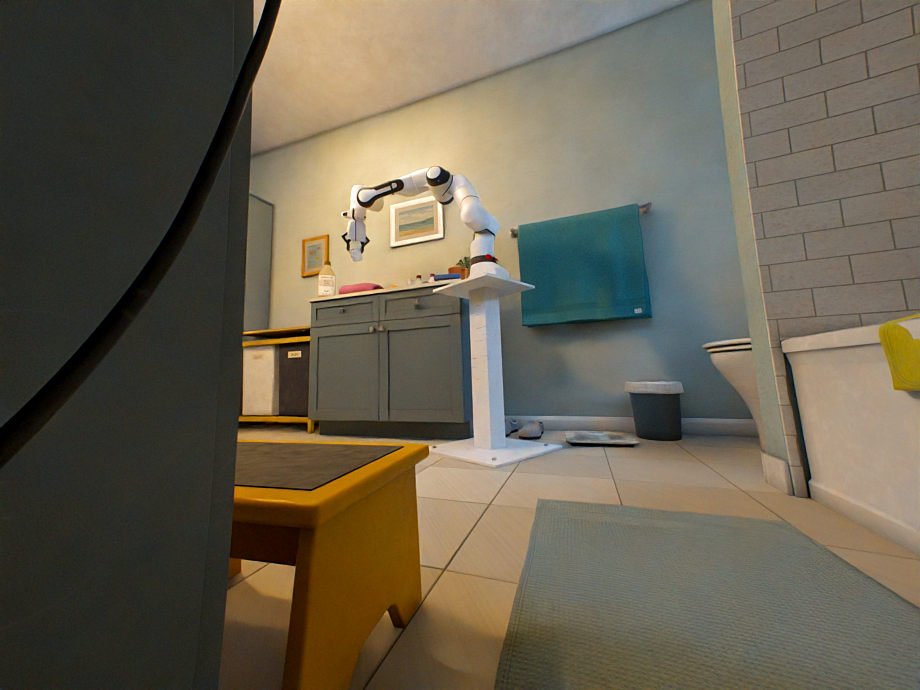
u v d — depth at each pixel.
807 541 0.643
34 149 0.144
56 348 0.144
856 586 0.518
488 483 1.027
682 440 1.614
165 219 0.183
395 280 2.493
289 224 2.926
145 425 0.169
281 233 2.948
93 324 0.154
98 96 0.164
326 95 2.530
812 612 0.463
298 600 0.284
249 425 2.637
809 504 0.833
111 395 0.158
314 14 1.994
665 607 0.466
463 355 1.743
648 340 1.879
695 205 1.872
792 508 0.808
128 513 0.161
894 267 0.863
